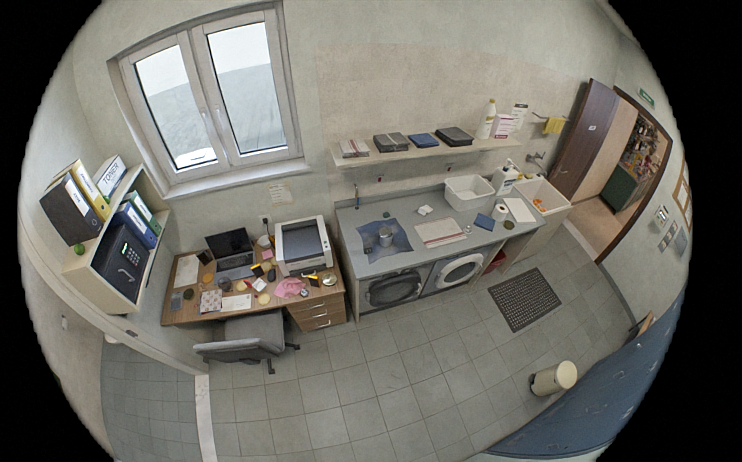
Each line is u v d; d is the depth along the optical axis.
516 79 1.360
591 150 2.073
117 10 0.433
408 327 2.038
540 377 1.461
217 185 1.374
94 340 1.526
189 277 1.564
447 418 1.471
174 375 1.626
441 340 1.936
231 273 1.584
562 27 1.028
